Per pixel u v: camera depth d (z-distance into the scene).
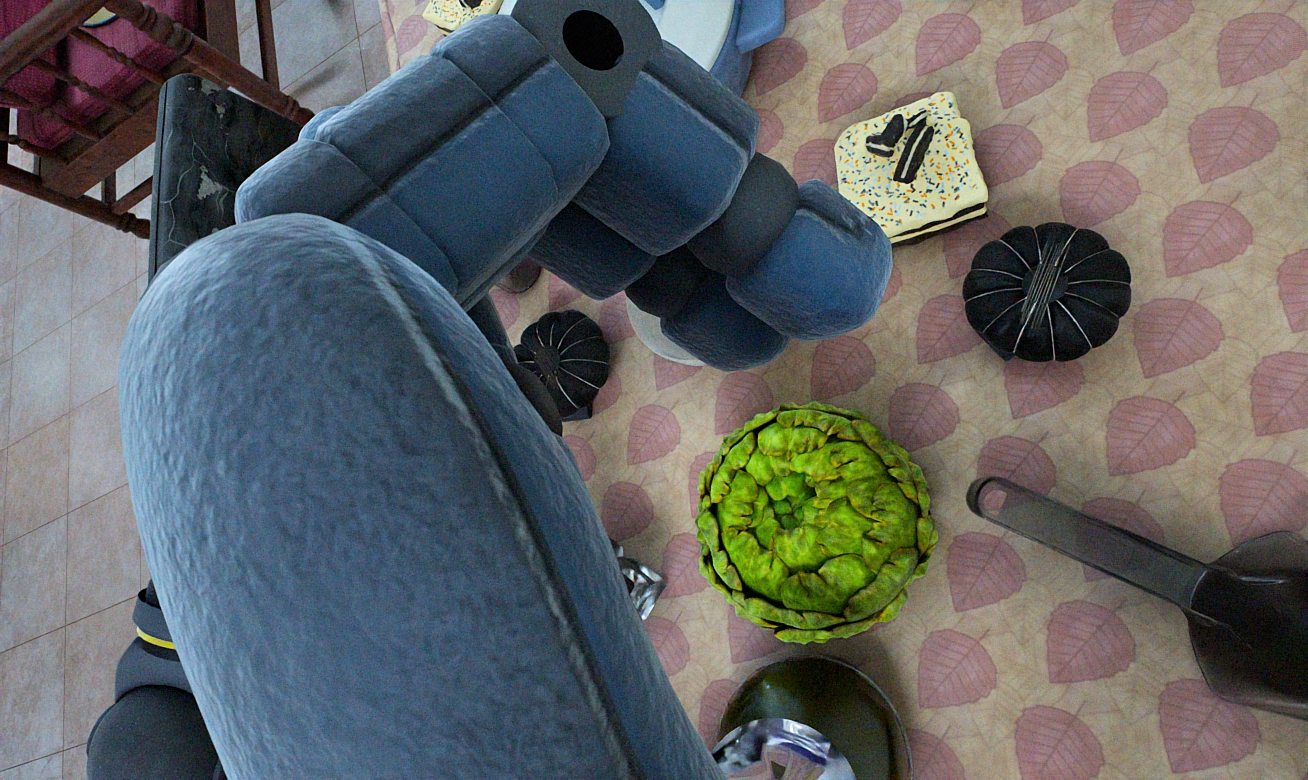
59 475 2.135
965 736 0.405
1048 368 0.427
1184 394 0.397
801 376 0.488
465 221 0.066
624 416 0.538
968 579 0.421
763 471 0.386
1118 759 0.375
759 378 0.500
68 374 2.229
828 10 0.539
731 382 0.508
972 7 0.493
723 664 0.469
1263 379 0.384
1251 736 0.356
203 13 1.589
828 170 0.512
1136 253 0.421
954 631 0.419
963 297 0.428
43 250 2.454
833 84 0.524
